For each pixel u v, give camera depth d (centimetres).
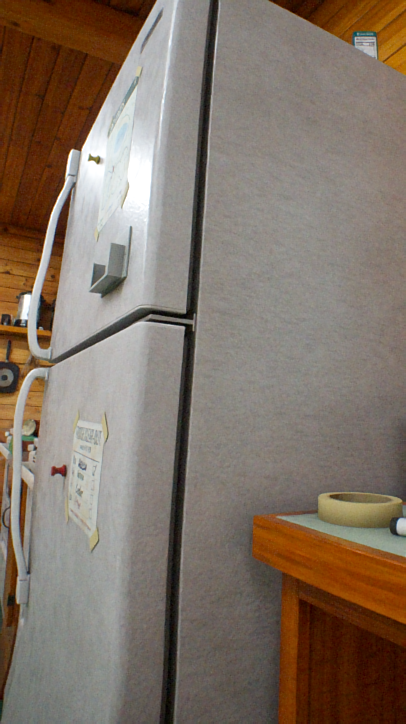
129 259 65.3
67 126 283.5
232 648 54.8
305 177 75.6
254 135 71.6
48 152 312.2
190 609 53.2
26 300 411.7
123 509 52.1
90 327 80.5
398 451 75.0
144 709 48.2
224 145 68.3
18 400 109.6
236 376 62.2
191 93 66.7
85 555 62.2
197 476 56.8
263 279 67.5
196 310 61.4
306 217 74.1
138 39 86.1
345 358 72.8
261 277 67.4
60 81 243.3
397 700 56.8
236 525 58.3
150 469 53.9
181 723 50.0
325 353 70.9
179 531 55.4
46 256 118.9
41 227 438.5
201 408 58.7
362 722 53.6
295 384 66.9
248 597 57.2
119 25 195.5
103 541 55.8
